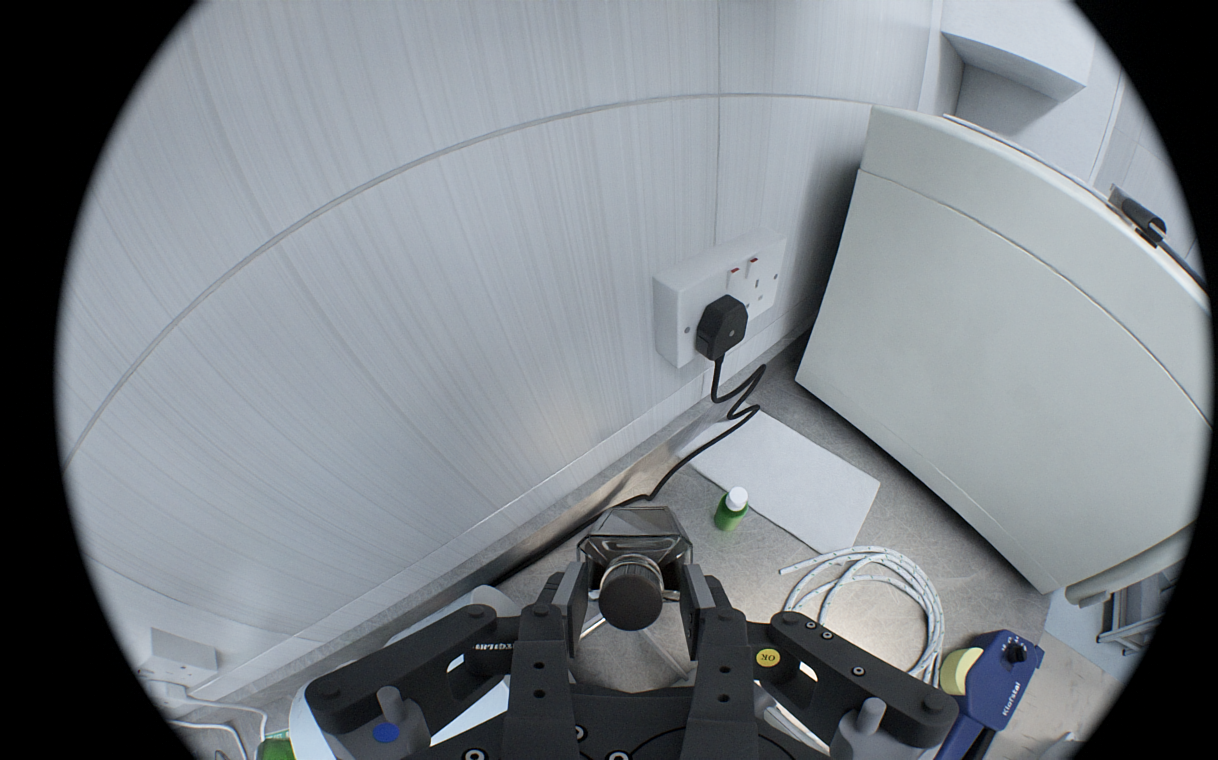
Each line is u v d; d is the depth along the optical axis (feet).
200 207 0.208
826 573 1.137
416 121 0.367
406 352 0.581
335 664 0.850
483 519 1.045
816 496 1.346
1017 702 0.450
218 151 0.191
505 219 0.562
